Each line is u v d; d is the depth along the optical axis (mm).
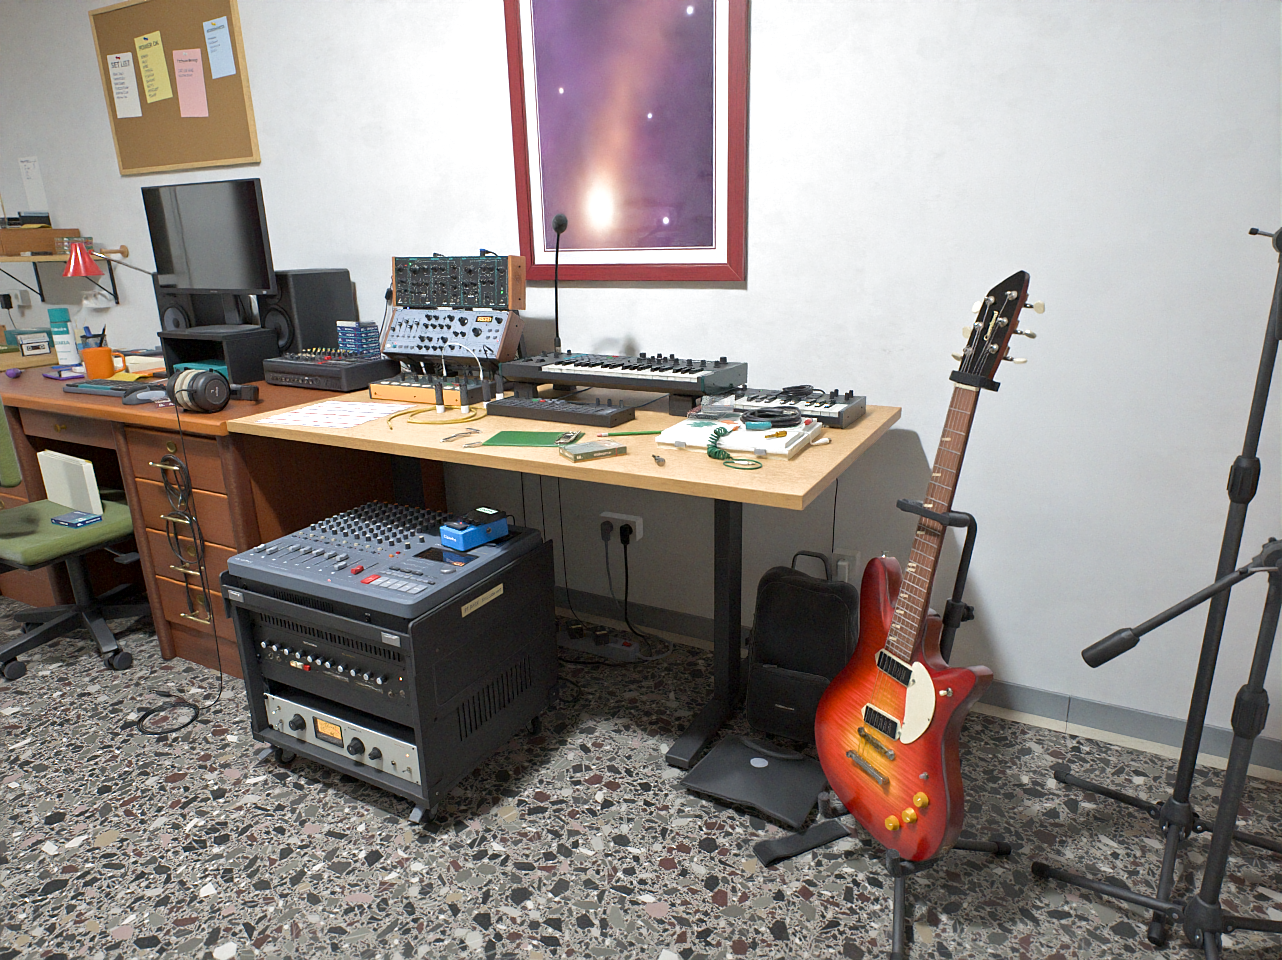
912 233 1851
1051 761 1826
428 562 1674
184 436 2053
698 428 1611
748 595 2310
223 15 2655
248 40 2647
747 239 2036
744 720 2007
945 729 1325
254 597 1692
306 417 1947
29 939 1417
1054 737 1911
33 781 1840
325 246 2729
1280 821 1627
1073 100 1641
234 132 2774
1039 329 1780
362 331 2490
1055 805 1686
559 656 2336
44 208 3440
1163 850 1558
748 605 2319
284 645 1743
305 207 2725
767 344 2085
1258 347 1605
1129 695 1894
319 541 1807
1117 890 1391
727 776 1719
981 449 1904
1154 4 1541
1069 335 1756
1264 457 1649
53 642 2491
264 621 1755
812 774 1738
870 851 1573
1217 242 1592
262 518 2078
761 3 1873
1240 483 1318
